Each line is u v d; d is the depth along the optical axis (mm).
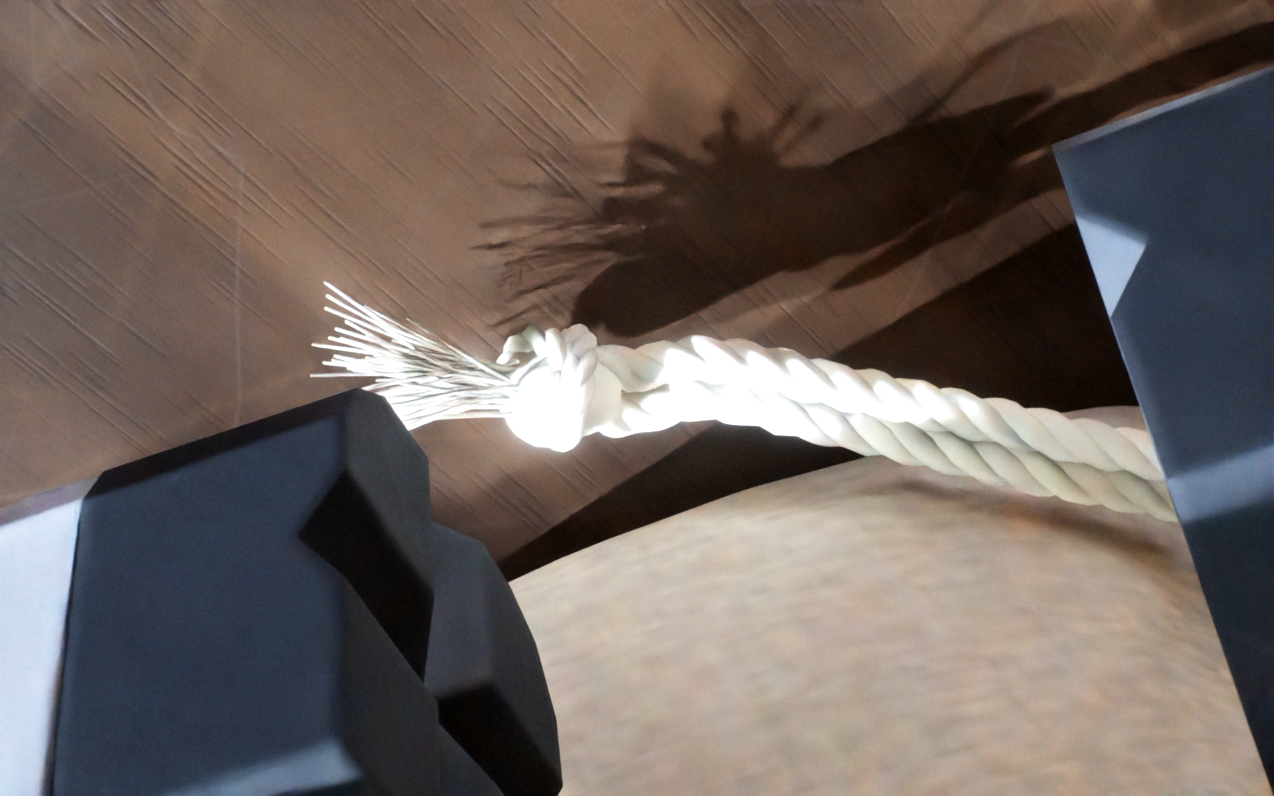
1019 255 185
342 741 68
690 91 169
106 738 71
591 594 164
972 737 144
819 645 153
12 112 152
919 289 183
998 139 180
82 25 151
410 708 74
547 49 164
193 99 156
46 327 159
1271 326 66
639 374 169
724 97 170
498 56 163
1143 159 72
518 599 168
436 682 81
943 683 149
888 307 183
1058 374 192
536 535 180
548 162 167
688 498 184
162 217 159
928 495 171
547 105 166
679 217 173
